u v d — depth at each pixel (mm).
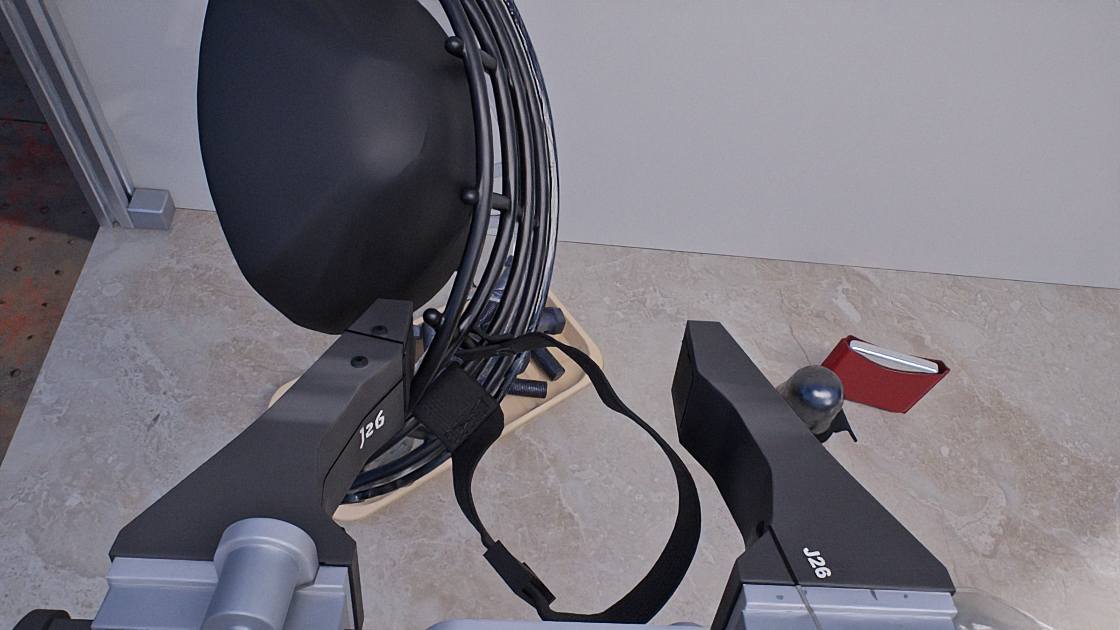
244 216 194
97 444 632
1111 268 866
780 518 163
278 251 195
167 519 148
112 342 682
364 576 607
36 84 608
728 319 794
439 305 752
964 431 762
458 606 605
